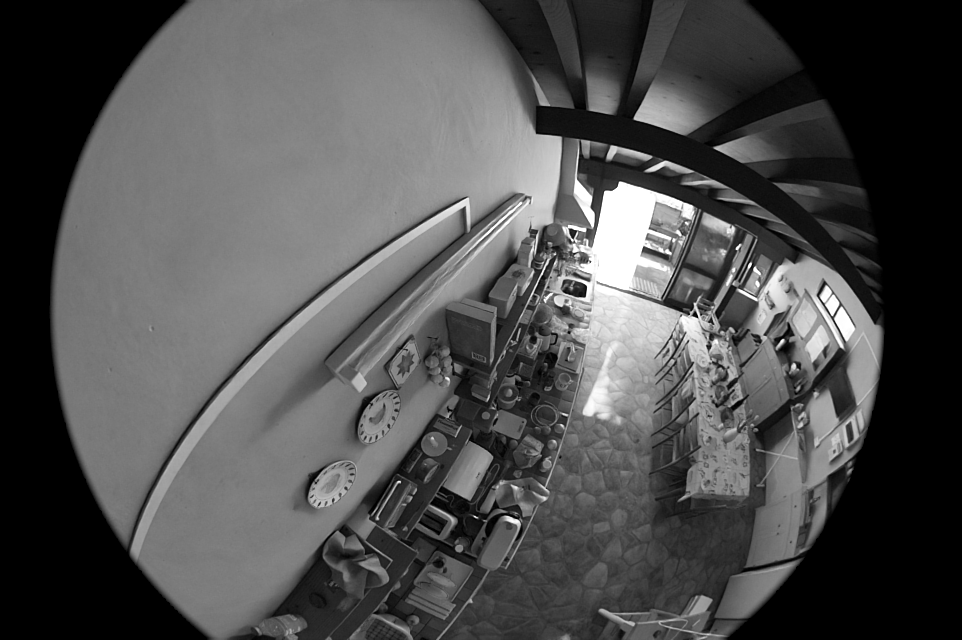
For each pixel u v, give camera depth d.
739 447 1.006
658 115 0.879
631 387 2.561
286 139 0.223
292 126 0.220
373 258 0.462
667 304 3.656
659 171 2.416
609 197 3.102
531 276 1.284
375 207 0.436
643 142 0.918
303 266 0.334
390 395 0.650
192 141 0.099
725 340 1.957
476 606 0.972
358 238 0.425
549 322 2.136
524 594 1.035
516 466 1.329
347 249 0.410
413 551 0.685
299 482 0.384
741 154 0.642
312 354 0.394
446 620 0.556
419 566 0.855
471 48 0.447
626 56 0.460
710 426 1.298
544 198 1.902
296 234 0.304
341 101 0.264
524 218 1.465
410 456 0.886
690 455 1.268
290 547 0.327
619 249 3.567
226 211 0.188
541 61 0.734
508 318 1.109
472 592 0.723
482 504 1.128
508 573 1.232
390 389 0.670
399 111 0.378
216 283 0.202
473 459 1.252
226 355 0.232
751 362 1.989
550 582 1.095
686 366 1.970
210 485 0.172
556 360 1.877
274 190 0.243
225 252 0.205
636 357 2.892
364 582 0.384
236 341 0.247
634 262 3.535
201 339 0.190
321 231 0.346
